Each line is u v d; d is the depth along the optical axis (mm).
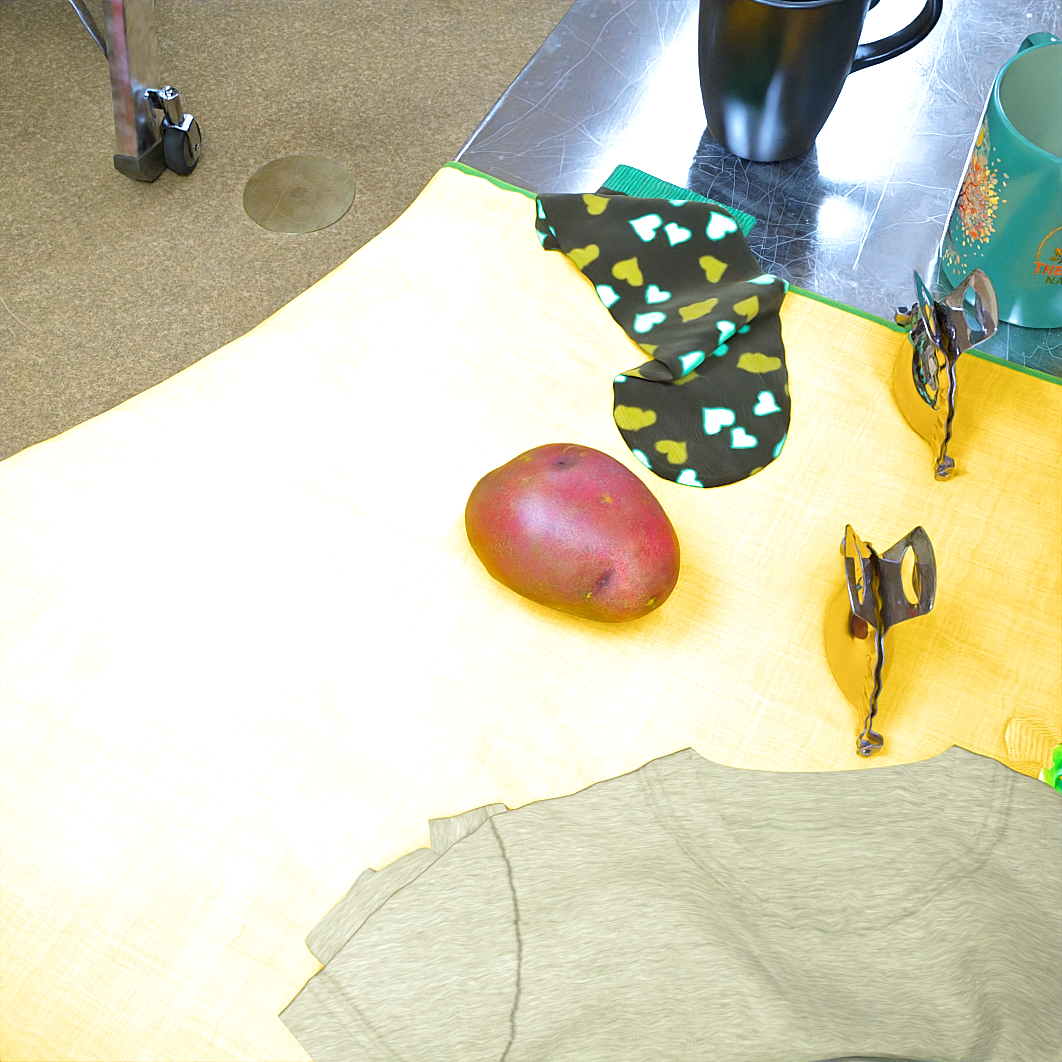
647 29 809
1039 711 572
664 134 761
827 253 713
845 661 564
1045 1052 469
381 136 2024
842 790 554
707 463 638
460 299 695
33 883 536
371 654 588
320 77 2094
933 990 506
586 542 543
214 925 527
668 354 656
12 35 2149
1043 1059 468
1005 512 626
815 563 612
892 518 624
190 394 659
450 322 687
